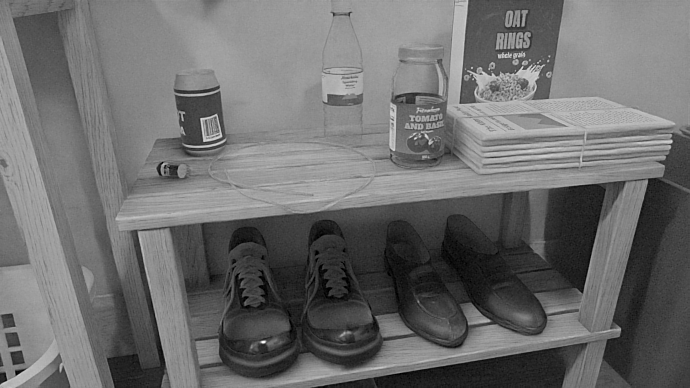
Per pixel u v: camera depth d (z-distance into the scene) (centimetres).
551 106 75.5
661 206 76.8
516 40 78.8
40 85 77.8
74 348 59.6
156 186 63.1
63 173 84.0
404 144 65.7
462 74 79.2
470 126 66.2
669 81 100.7
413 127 64.3
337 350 69.3
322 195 59.6
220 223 93.4
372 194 59.9
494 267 84.5
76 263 57.9
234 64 82.4
